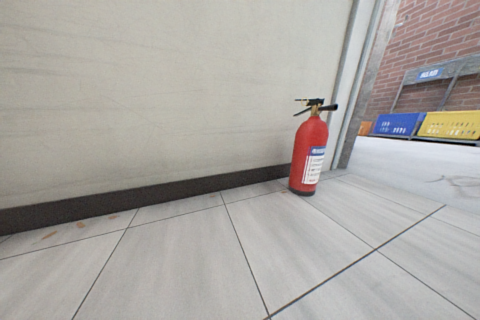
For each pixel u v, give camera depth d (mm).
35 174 327
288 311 200
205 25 348
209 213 414
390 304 205
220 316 196
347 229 346
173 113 390
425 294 216
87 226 370
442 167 760
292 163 504
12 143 296
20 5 242
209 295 219
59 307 208
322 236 326
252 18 382
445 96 1584
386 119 1828
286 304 207
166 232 345
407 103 1893
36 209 346
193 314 198
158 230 352
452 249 289
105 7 279
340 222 369
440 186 552
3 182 311
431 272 247
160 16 313
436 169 733
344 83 570
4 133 287
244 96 450
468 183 573
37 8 250
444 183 577
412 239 314
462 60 1459
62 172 344
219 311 201
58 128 314
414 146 1326
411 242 307
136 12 297
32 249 305
